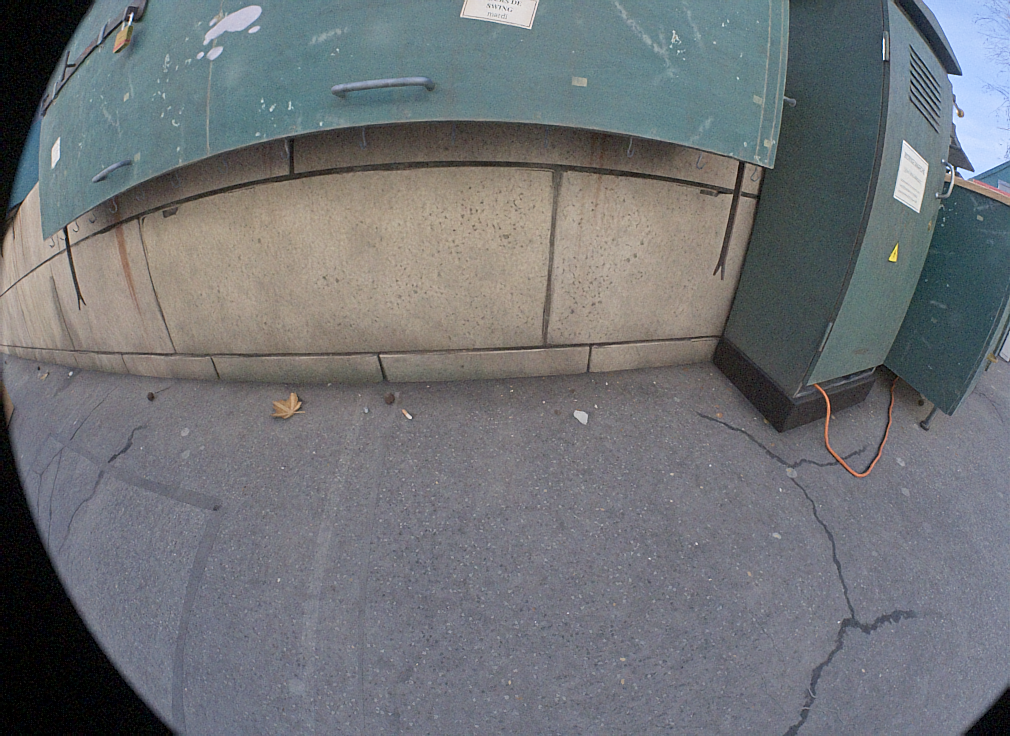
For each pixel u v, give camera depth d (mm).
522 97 400
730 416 777
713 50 410
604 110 433
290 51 269
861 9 319
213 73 226
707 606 367
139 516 207
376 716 170
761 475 604
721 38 400
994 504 337
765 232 766
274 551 331
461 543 447
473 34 340
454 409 727
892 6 256
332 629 263
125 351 464
